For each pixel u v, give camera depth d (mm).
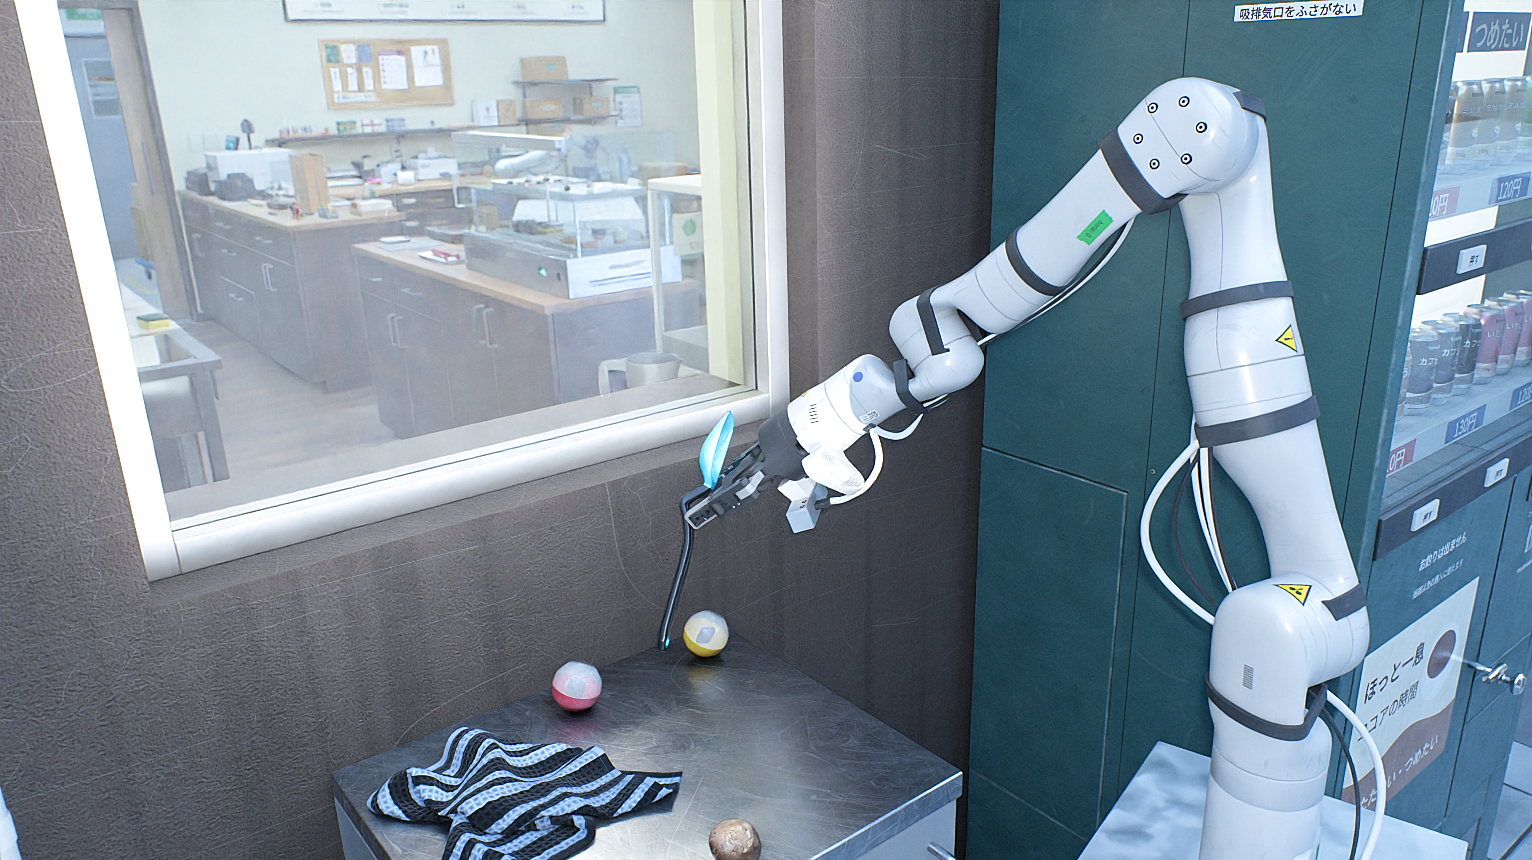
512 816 1026
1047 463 1535
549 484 1273
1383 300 1136
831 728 1193
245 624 1055
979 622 1712
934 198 1500
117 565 973
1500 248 1239
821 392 1150
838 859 1022
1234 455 908
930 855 1128
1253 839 937
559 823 1032
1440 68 1050
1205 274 934
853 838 1028
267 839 1121
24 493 915
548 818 1036
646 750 1163
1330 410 1205
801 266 1423
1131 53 1298
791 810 1064
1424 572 1347
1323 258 1175
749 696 1258
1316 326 1197
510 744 1149
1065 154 1400
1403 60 1073
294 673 1097
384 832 1048
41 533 930
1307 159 1165
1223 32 1206
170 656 1019
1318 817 939
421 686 1189
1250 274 906
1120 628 1498
